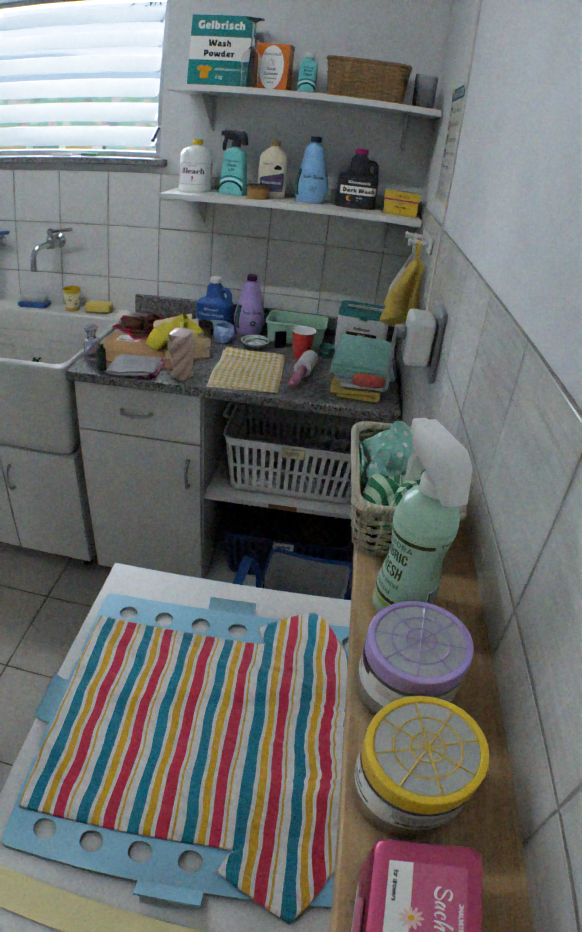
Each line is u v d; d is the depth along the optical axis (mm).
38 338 2025
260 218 1863
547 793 345
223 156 1771
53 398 1612
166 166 1795
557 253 525
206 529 1888
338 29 1544
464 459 474
